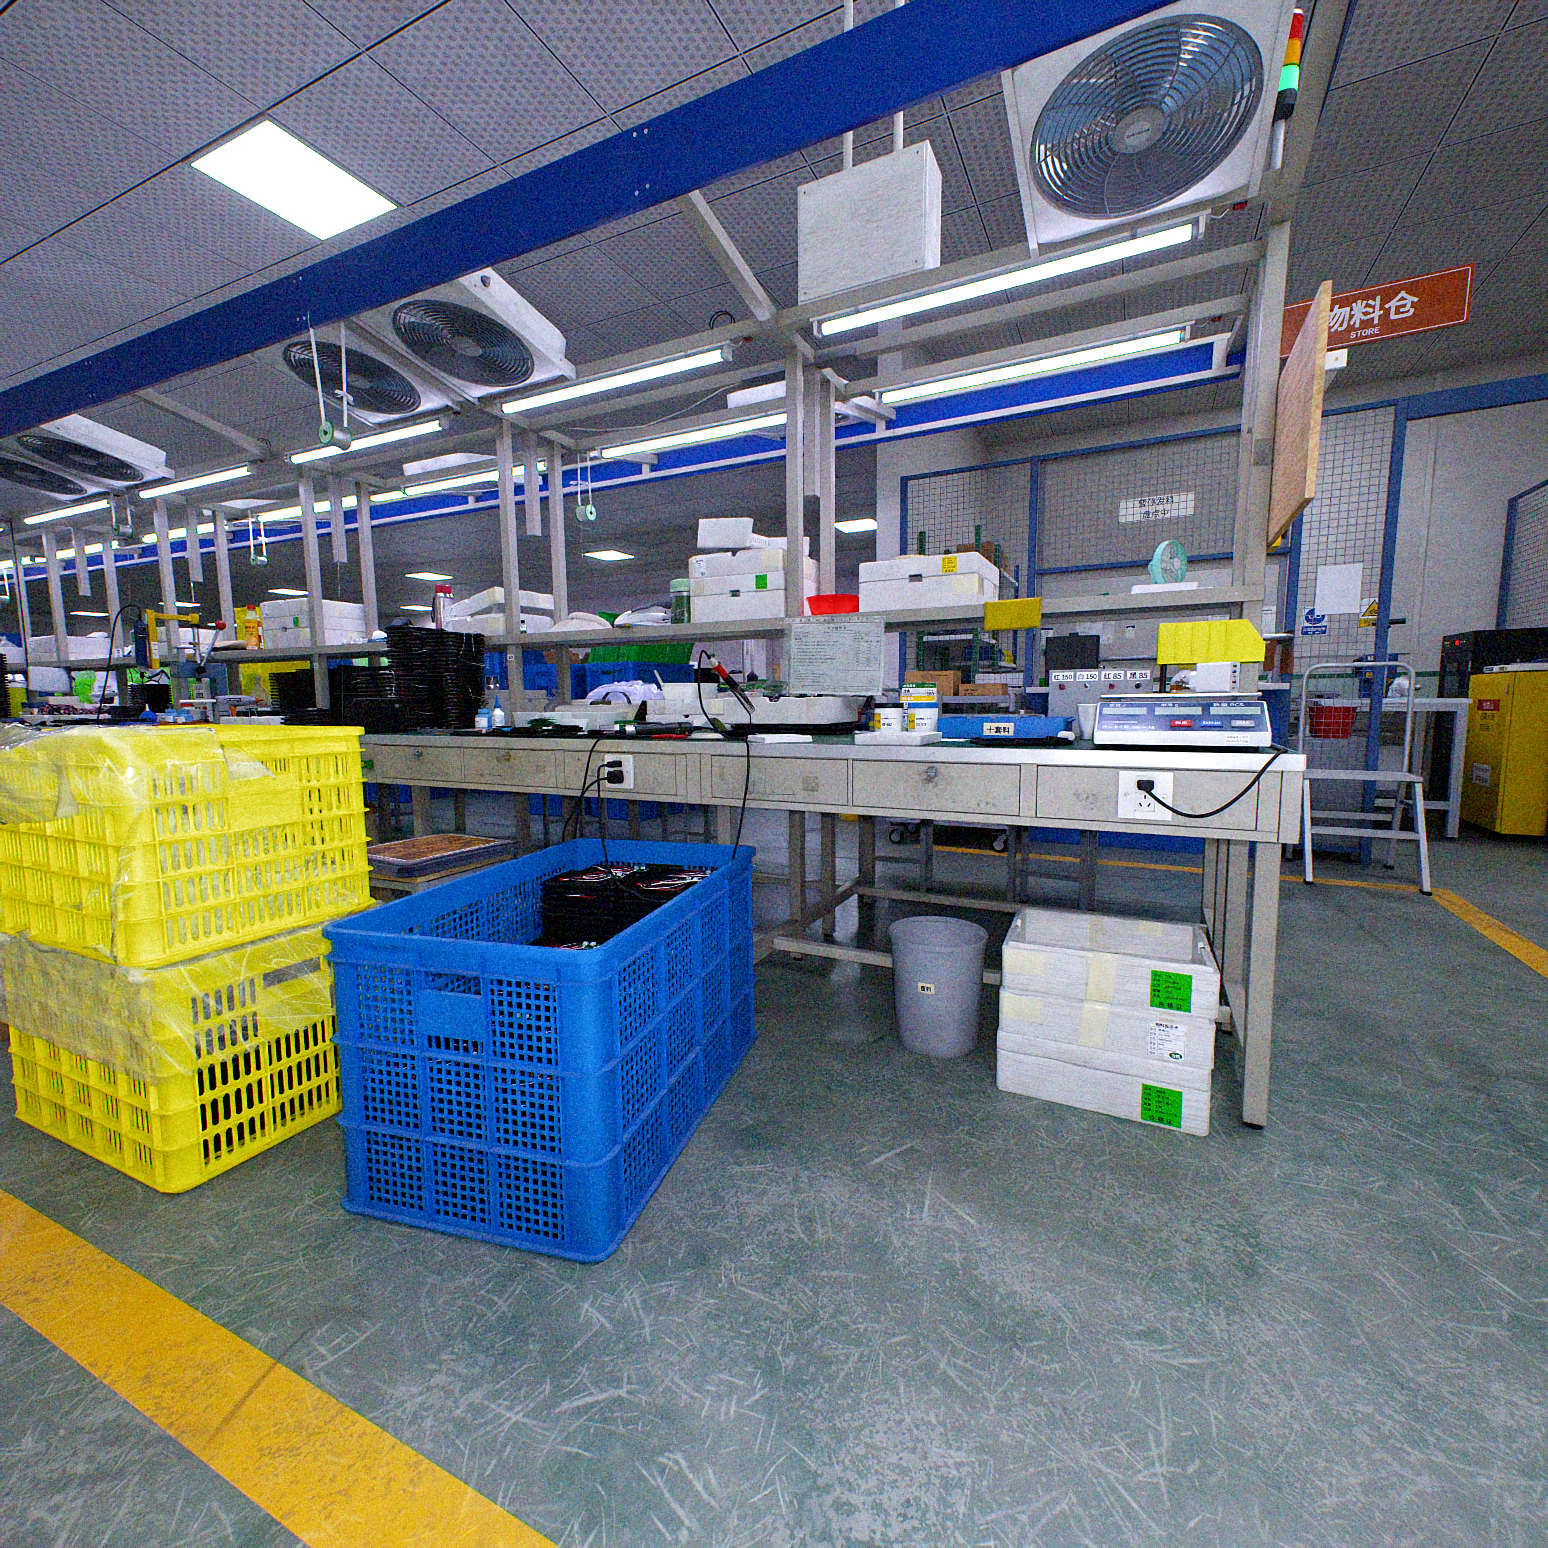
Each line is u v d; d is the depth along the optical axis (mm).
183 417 2845
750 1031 1780
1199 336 4760
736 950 1678
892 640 4573
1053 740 1535
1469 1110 1513
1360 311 3363
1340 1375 933
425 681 2656
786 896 3134
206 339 2318
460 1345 980
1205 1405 892
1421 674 5558
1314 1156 1361
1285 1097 1556
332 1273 1106
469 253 1811
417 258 1889
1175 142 1495
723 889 1574
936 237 1931
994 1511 779
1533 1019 1930
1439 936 2575
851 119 1372
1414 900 3017
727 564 2334
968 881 3362
